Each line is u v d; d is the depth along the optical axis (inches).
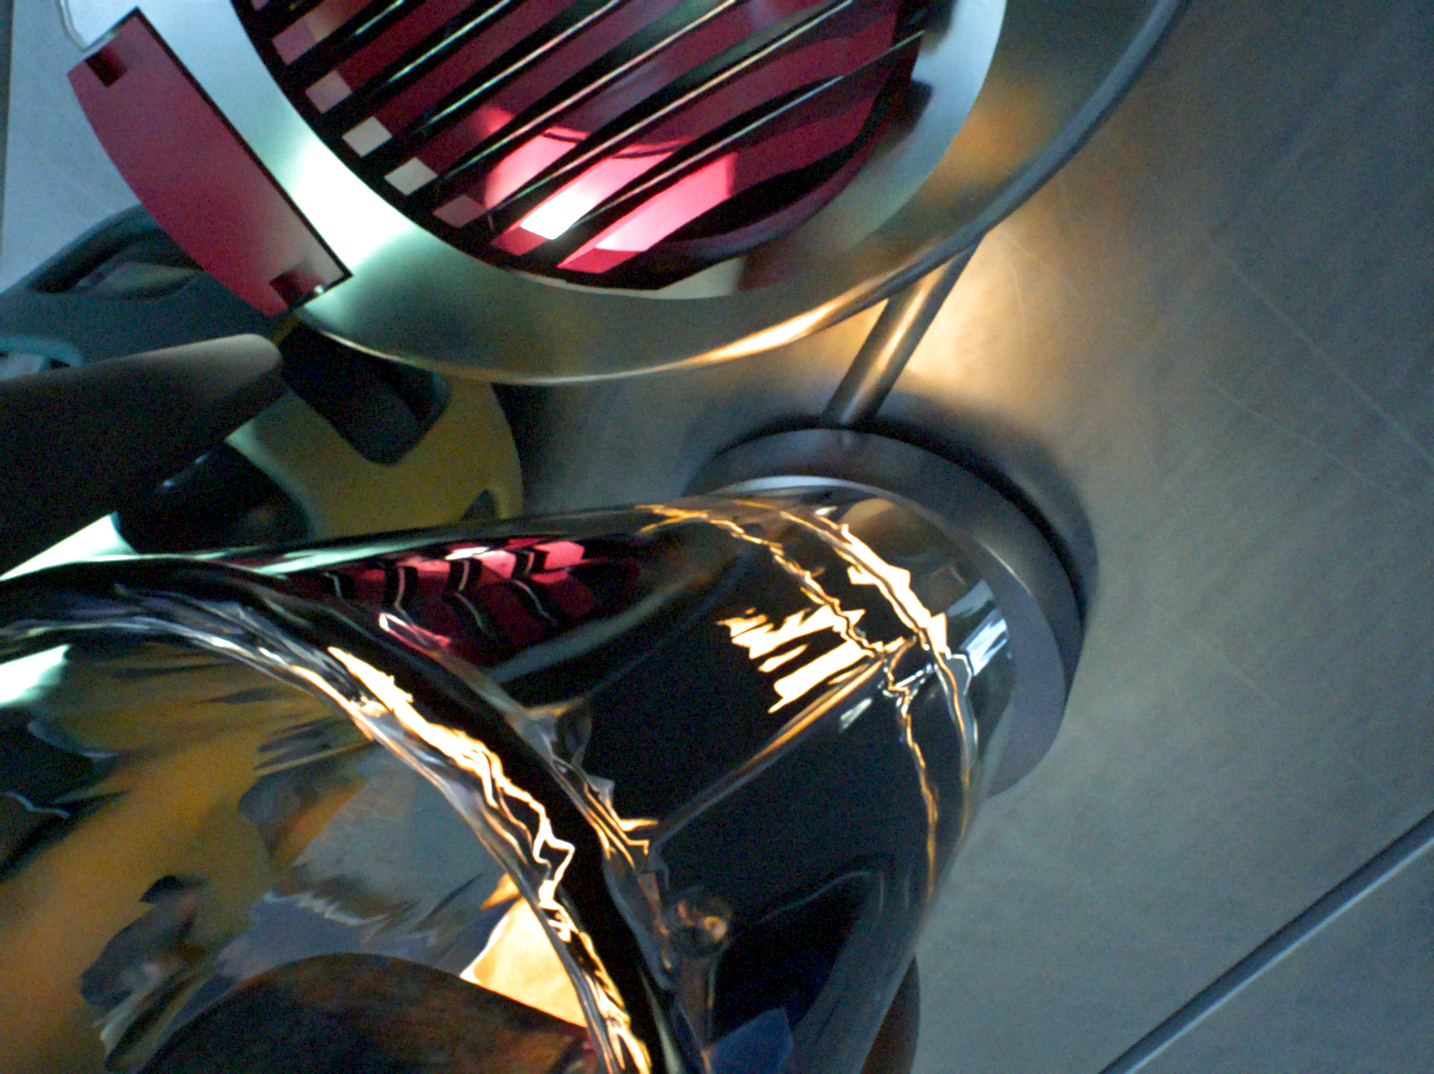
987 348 7.50
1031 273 7.19
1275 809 8.64
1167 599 8.03
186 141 6.86
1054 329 7.32
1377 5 6.05
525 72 6.64
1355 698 8.01
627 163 6.51
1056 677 7.93
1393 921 8.62
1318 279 6.76
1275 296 6.87
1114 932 9.67
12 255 9.38
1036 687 7.95
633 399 8.43
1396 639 7.72
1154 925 9.52
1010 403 7.65
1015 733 8.13
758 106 7.15
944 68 5.59
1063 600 7.96
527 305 6.74
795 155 5.99
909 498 7.60
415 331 7.04
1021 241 7.11
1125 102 6.58
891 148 5.88
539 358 6.89
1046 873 9.57
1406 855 8.34
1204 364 7.18
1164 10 5.15
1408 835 8.43
